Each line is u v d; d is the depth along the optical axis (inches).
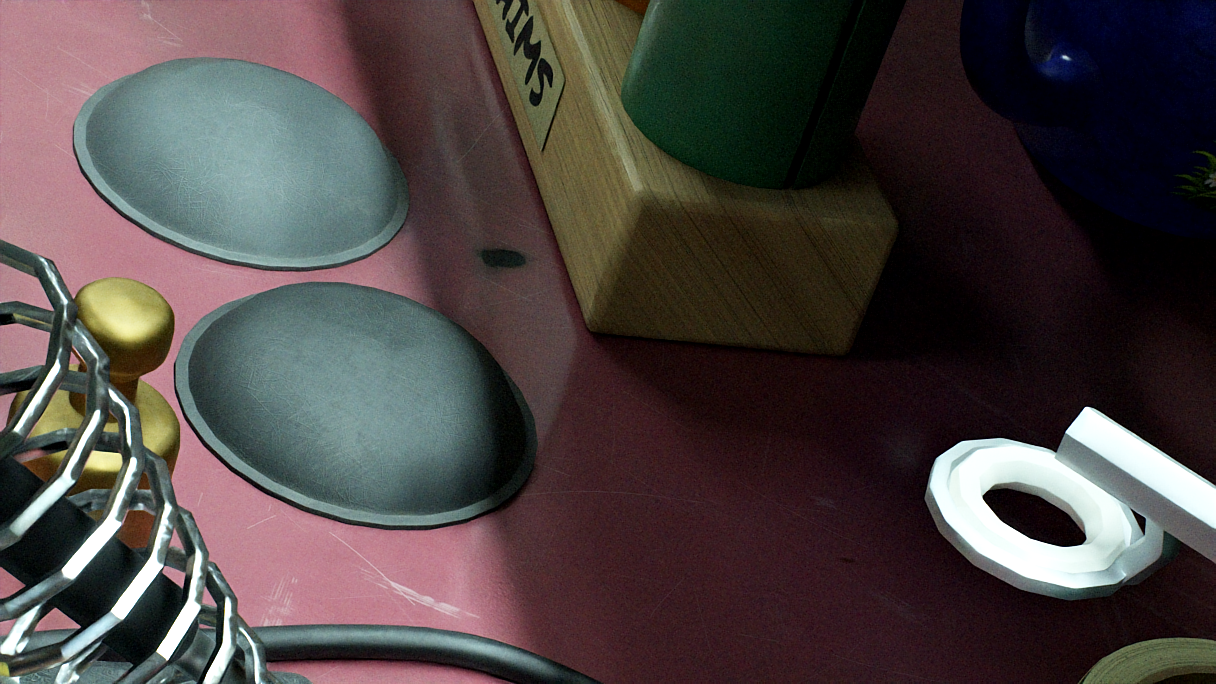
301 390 19.91
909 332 23.20
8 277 20.69
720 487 21.06
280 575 19.13
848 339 22.53
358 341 20.32
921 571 20.96
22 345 20.17
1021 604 20.98
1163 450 22.91
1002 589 21.05
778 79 21.36
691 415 21.62
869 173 22.43
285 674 17.18
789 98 21.45
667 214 21.50
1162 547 8.01
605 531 20.35
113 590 14.15
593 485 20.69
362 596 19.19
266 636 18.38
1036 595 21.10
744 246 21.81
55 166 21.82
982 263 24.25
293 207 21.68
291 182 21.75
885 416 22.26
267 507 19.59
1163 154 24.44
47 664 13.67
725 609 20.07
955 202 24.85
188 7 23.94
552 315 22.09
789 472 21.41
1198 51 23.68
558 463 20.77
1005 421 22.63
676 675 19.43
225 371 20.09
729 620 19.99
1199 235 25.38
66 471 13.15
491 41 24.55
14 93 22.38
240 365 20.10
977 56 22.98
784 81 21.37
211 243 21.52
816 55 21.28
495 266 22.37
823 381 22.38
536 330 21.89
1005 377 23.08
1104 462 7.97
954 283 23.90
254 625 18.71
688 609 19.96
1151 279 24.77
